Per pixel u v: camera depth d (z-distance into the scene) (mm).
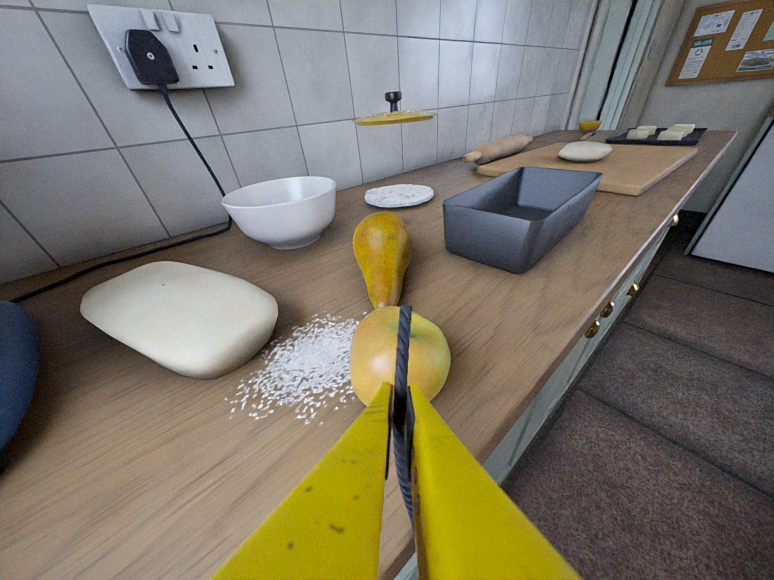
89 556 137
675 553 753
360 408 193
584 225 415
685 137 919
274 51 498
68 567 134
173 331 201
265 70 500
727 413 1050
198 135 476
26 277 412
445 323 259
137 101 414
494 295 289
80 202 417
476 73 844
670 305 1571
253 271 374
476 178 697
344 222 506
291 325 273
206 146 489
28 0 326
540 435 1039
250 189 452
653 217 420
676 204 456
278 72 514
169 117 443
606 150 640
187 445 180
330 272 356
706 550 752
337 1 531
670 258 1976
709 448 957
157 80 377
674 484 880
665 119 2116
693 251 1903
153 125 435
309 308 295
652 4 1586
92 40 366
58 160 388
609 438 1008
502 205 459
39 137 370
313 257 396
